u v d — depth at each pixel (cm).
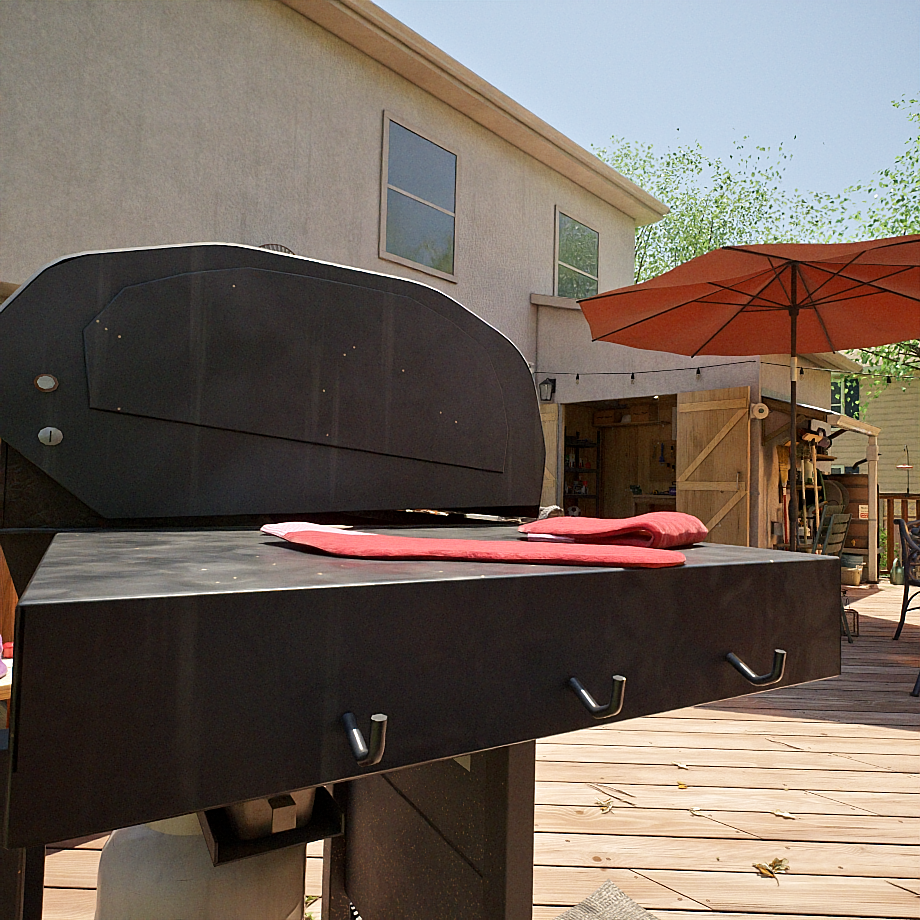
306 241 609.0
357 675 27.6
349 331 64.0
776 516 691.7
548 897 153.7
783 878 163.6
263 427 59.7
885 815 197.5
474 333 71.5
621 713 34.9
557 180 897.7
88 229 476.5
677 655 37.1
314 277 62.6
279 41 591.0
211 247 58.1
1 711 283.1
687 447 702.6
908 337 558.2
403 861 100.6
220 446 58.1
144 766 23.5
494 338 72.8
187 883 91.4
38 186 454.1
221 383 57.9
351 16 609.6
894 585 710.4
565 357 827.3
